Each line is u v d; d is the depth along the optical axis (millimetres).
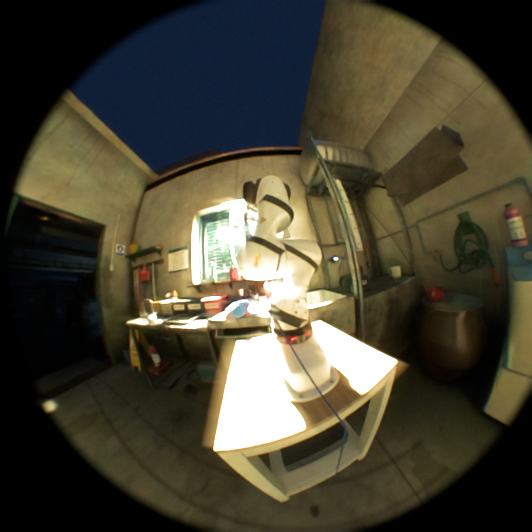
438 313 343
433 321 362
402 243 893
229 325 564
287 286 300
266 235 268
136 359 568
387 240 1092
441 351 256
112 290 695
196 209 1220
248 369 257
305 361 200
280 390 180
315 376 177
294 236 1273
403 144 501
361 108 716
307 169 1040
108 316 567
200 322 634
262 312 652
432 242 569
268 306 288
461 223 276
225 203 1256
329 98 1042
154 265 1089
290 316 258
